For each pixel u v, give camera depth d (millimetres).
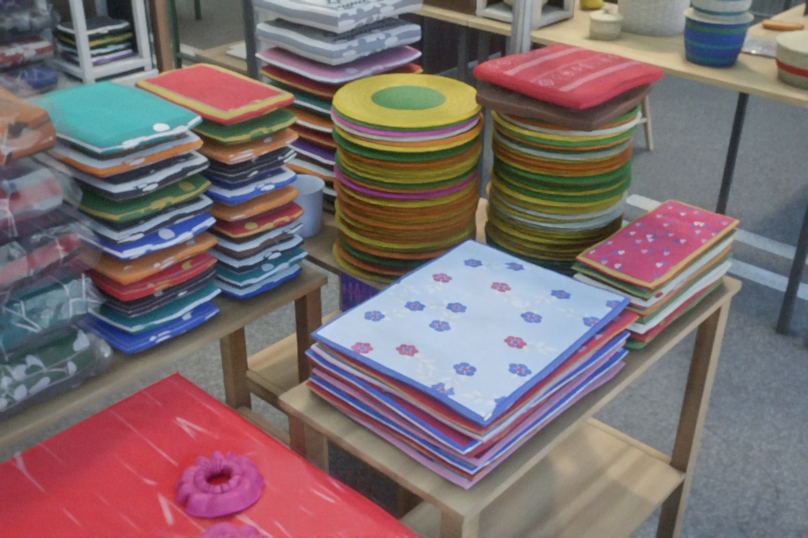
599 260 1575
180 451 1385
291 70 1920
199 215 1574
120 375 1515
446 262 1599
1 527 1248
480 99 1654
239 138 1558
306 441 1468
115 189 1407
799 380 2782
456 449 1250
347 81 1867
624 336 1481
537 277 1556
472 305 1475
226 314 1679
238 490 1286
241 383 2143
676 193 3931
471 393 1277
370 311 1460
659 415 2630
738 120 3518
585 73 1615
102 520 1261
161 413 1461
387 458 1332
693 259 1600
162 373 2779
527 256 1774
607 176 1688
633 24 3214
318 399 1450
